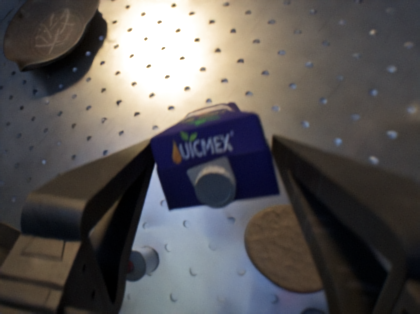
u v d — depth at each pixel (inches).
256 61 21.72
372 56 19.18
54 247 3.00
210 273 17.95
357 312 3.07
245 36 22.73
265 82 20.94
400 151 16.90
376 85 18.51
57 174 24.12
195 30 24.45
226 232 18.44
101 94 25.38
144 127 22.90
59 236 3.08
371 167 3.20
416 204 2.40
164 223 19.88
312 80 19.91
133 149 4.87
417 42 18.58
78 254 2.93
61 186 3.51
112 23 27.84
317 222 3.73
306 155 3.81
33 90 28.23
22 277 2.77
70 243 3.01
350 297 3.12
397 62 18.56
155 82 23.99
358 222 2.64
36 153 25.50
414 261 2.07
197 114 6.39
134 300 18.84
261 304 16.58
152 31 25.92
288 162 4.30
